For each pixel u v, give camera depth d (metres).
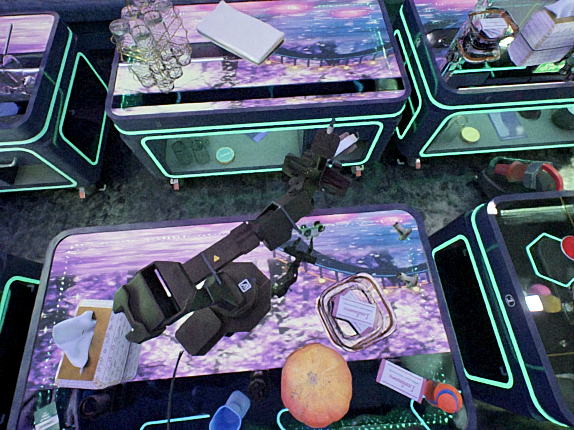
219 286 0.725
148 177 1.729
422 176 1.732
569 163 1.765
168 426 0.767
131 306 0.482
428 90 1.289
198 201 1.671
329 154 0.557
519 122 1.675
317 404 0.685
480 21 1.266
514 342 0.915
